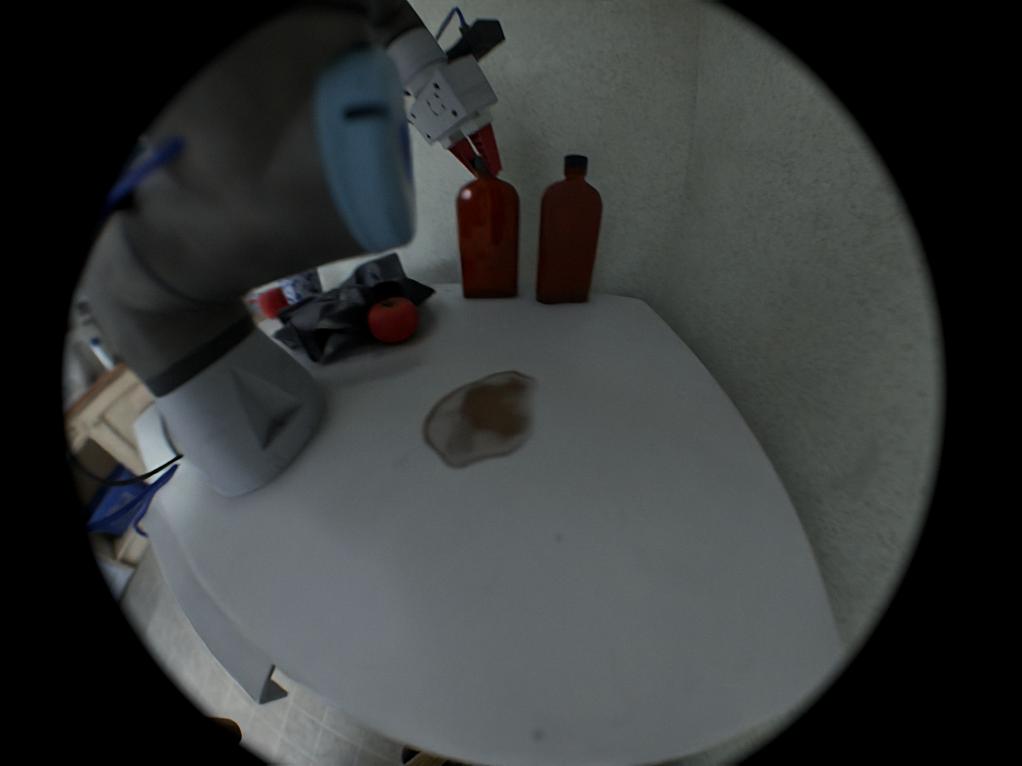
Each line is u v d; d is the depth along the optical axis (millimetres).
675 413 151
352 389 175
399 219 65
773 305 145
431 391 173
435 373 191
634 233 354
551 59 161
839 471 67
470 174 331
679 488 105
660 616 58
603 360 206
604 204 332
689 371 195
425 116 155
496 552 88
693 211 259
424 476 117
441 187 352
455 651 55
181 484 78
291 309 262
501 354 213
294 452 117
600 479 115
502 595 73
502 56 165
